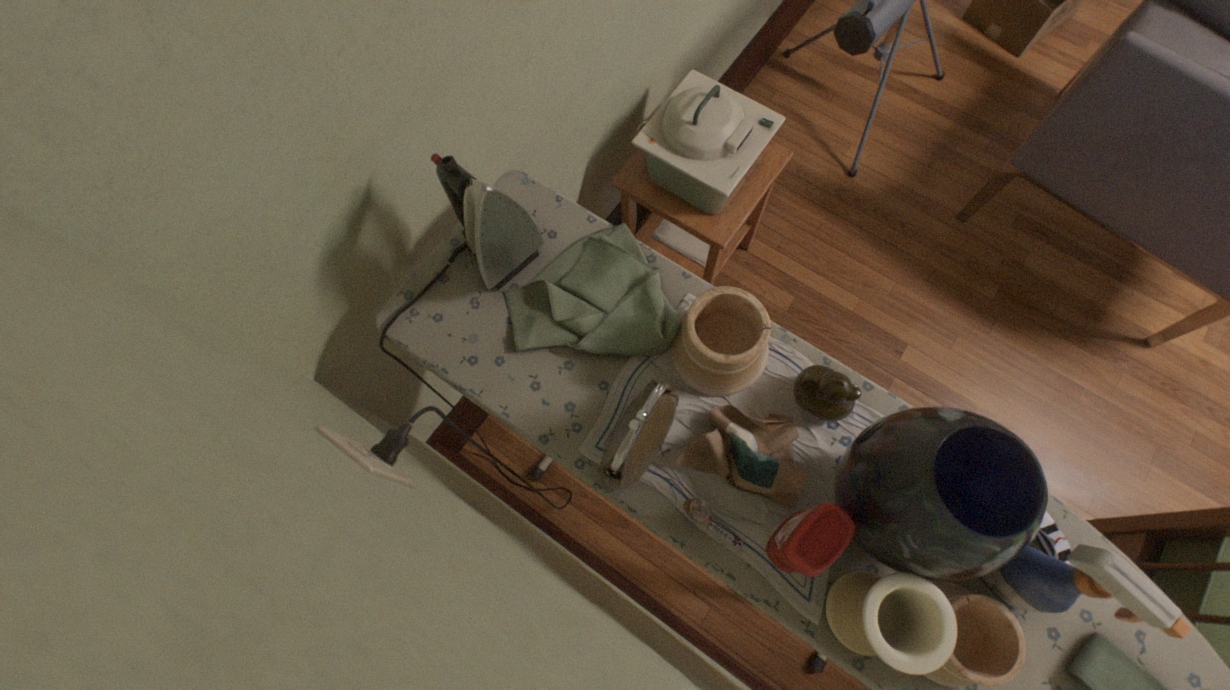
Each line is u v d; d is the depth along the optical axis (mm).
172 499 205
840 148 2045
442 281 942
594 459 842
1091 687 719
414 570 332
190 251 684
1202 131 1283
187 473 236
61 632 116
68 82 503
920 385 1756
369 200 882
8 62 465
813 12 2257
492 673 263
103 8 496
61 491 162
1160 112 1312
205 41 576
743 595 785
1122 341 1791
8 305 276
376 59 755
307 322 914
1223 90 1215
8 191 510
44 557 133
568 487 1673
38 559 131
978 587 778
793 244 1922
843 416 828
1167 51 1245
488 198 737
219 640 149
